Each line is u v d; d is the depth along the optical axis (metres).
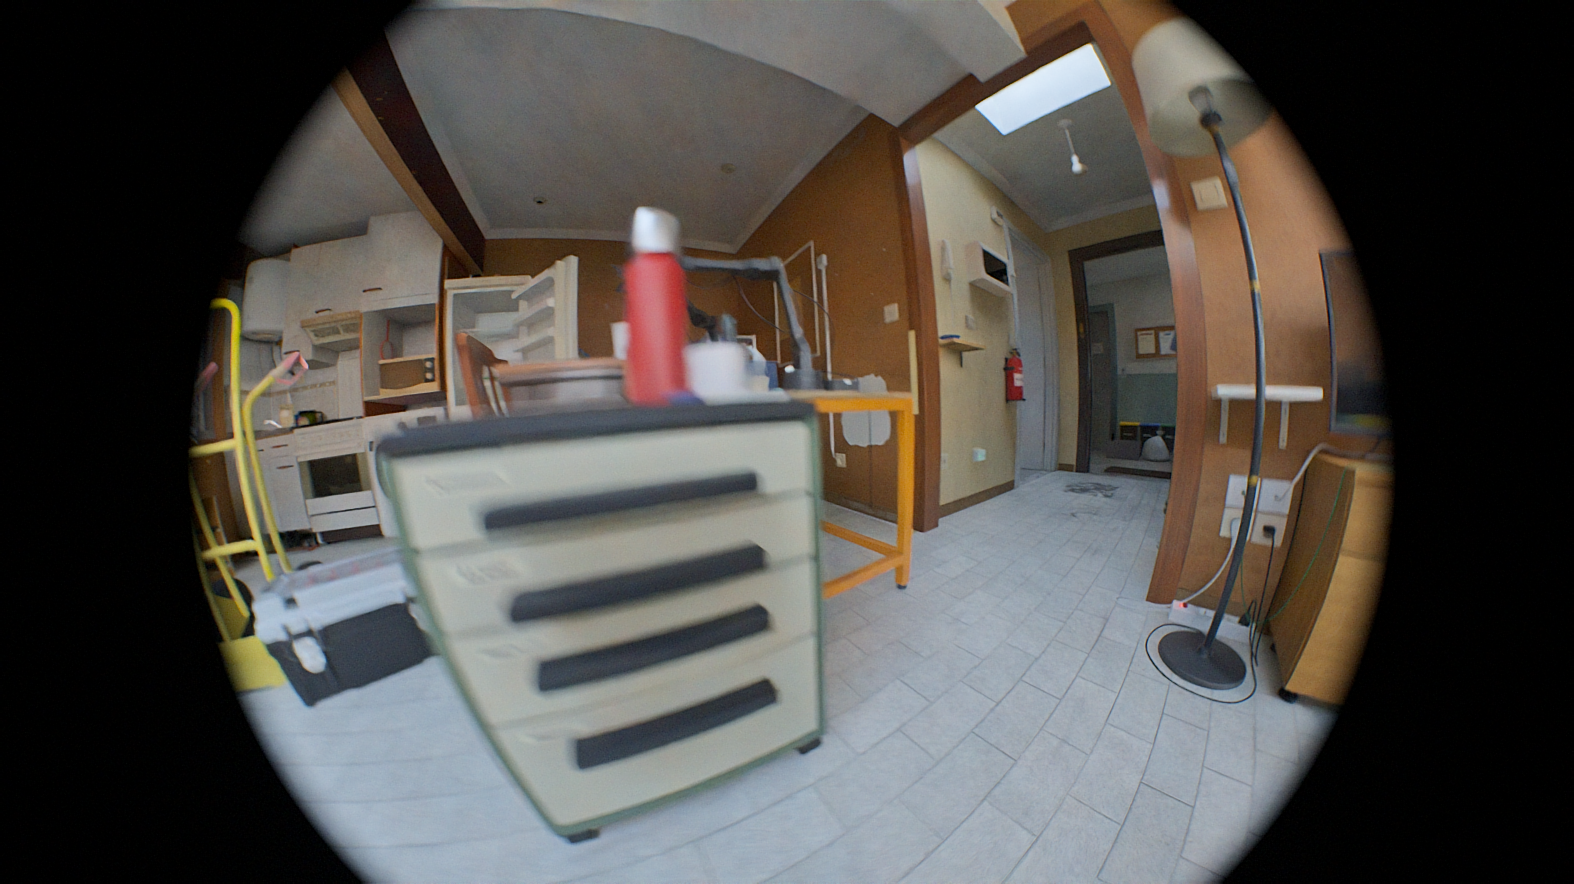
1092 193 1.735
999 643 0.717
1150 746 0.328
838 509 2.025
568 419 0.268
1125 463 2.814
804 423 0.406
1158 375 2.989
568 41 0.722
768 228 2.457
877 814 0.362
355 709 0.359
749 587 0.382
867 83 0.966
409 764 0.309
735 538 0.366
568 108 1.097
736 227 2.681
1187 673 0.419
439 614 0.214
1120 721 0.403
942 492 1.719
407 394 1.481
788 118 1.439
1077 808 0.286
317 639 0.350
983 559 1.193
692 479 0.310
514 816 0.300
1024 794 0.339
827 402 0.778
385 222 1.163
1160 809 0.222
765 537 0.386
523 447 0.501
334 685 0.362
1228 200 0.375
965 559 1.213
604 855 0.280
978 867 0.252
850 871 0.280
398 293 1.330
